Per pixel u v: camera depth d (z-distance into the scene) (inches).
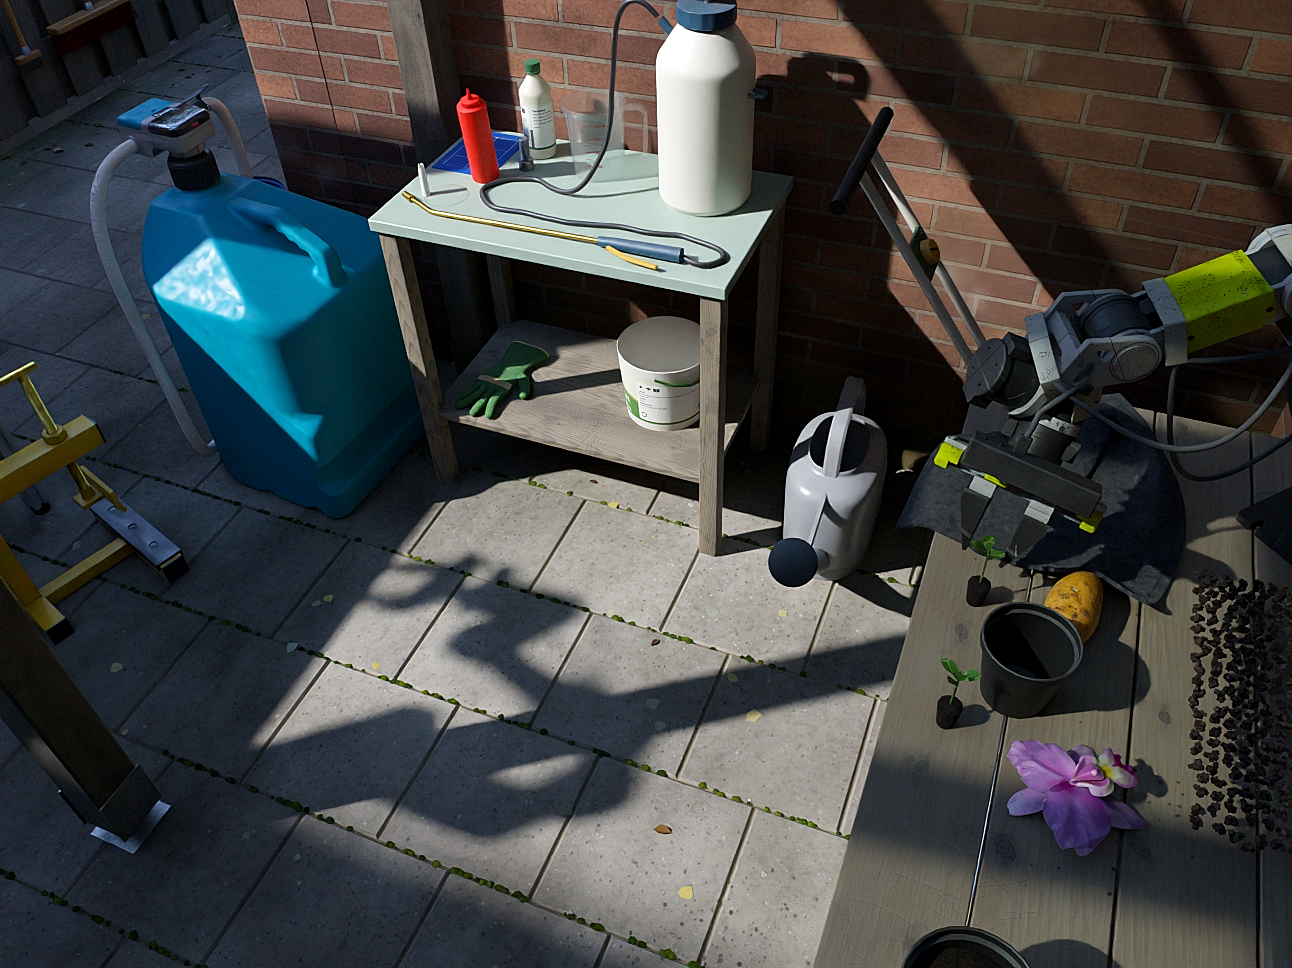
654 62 78.59
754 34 74.23
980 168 74.48
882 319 86.16
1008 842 34.61
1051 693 36.67
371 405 91.68
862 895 33.49
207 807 73.21
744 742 75.76
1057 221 74.91
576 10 78.14
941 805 35.67
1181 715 37.88
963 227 78.01
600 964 64.76
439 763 75.25
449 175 81.91
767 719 77.10
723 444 81.22
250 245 82.51
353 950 65.66
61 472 99.13
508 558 89.46
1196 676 36.29
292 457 89.38
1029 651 38.99
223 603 86.79
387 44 86.49
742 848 70.02
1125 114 68.26
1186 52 64.41
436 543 90.97
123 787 68.24
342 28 87.11
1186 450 35.02
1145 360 35.78
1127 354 35.59
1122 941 32.11
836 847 69.69
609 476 96.41
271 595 87.26
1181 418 49.67
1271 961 31.47
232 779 74.72
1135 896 33.12
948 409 89.68
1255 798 35.44
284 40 90.12
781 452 97.97
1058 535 44.16
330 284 83.79
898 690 39.10
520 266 97.35
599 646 82.39
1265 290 34.31
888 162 76.84
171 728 78.04
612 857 69.71
